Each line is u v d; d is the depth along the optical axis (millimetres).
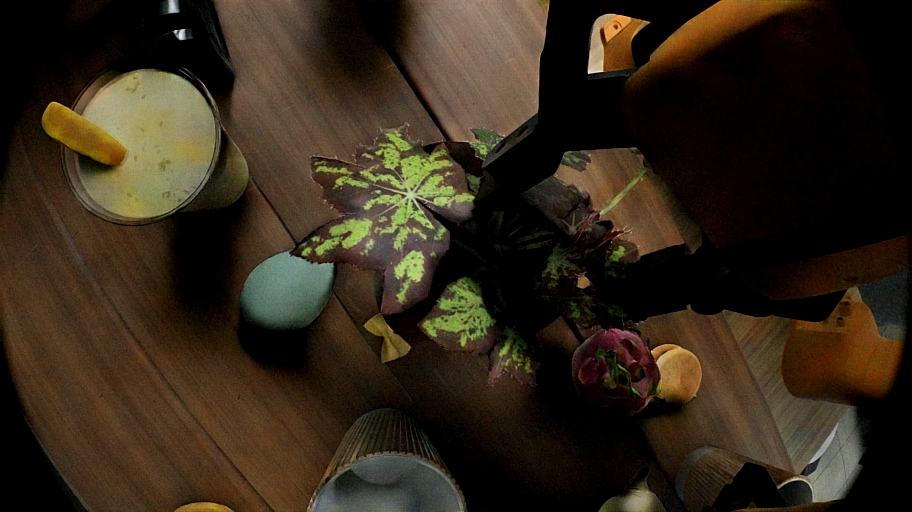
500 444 369
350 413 343
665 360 373
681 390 375
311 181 336
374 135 345
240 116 325
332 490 287
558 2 100
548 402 377
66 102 295
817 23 67
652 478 400
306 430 337
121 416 307
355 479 335
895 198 79
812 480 1626
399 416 328
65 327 298
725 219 111
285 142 332
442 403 358
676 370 374
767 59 76
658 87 93
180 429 317
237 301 326
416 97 352
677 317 402
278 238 332
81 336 301
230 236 324
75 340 300
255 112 327
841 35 64
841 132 77
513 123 368
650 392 297
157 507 312
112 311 308
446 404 359
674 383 374
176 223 316
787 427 614
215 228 322
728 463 361
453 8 357
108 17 300
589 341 329
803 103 77
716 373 413
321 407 339
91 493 300
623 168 389
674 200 563
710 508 248
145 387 312
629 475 395
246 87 325
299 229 335
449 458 360
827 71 70
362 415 344
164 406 315
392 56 350
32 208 291
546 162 128
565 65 108
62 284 298
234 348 325
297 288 282
